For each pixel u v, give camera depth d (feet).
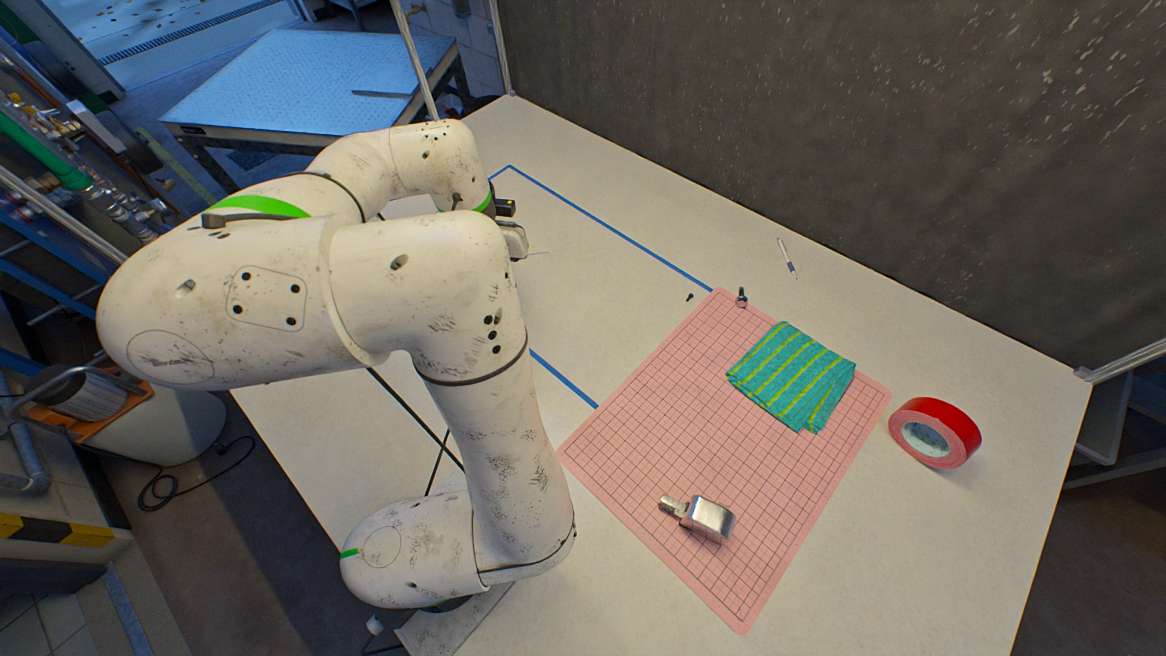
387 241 0.966
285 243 0.927
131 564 4.750
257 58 5.735
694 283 3.535
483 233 1.001
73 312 6.207
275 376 1.024
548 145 4.663
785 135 3.322
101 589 4.626
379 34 6.004
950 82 2.478
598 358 3.177
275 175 8.563
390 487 2.716
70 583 4.509
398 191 2.165
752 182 3.808
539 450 1.485
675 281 3.554
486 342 1.083
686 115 3.828
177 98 10.375
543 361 3.179
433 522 1.774
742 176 3.829
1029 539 2.428
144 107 10.196
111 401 4.445
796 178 3.486
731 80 3.346
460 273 0.967
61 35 9.289
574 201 4.146
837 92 2.888
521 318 1.209
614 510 2.583
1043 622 4.174
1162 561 4.416
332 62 5.594
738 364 3.017
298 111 4.959
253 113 4.971
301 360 0.981
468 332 1.040
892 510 2.537
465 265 0.968
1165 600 4.235
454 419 1.251
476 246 0.981
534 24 4.334
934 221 3.007
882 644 2.193
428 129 2.065
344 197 1.558
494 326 1.078
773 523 2.512
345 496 2.695
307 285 0.904
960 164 2.692
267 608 4.473
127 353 0.904
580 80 4.398
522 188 4.281
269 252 0.916
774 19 2.863
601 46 3.951
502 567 1.730
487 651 2.236
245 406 3.065
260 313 0.904
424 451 2.836
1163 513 4.659
